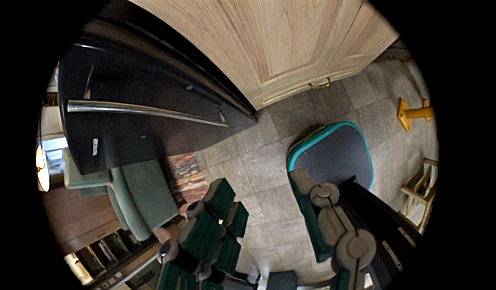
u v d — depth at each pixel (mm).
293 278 690
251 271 992
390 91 301
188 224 52
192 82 152
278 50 207
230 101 290
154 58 80
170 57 105
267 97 526
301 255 759
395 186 369
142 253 1139
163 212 791
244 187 857
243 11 93
